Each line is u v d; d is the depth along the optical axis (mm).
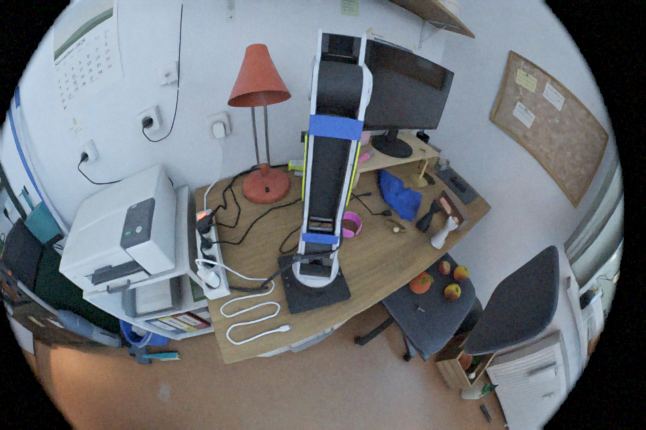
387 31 482
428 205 640
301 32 425
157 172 450
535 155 369
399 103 539
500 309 353
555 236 319
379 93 488
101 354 538
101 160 380
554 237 325
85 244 262
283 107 612
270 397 701
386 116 564
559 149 232
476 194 719
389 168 776
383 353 883
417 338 538
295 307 387
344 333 978
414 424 517
